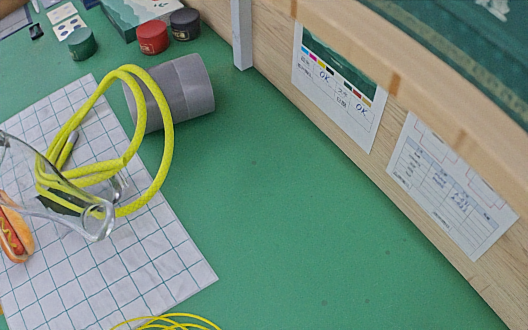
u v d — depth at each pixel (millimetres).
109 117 777
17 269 575
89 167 585
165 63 704
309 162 713
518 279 463
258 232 633
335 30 218
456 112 177
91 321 534
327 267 597
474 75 184
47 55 914
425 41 202
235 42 806
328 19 219
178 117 711
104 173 587
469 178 479
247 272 592
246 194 674
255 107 791
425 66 196
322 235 629
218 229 635
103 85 728
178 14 900
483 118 175
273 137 746
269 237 627
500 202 445
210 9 899
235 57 842
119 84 836
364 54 208
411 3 196
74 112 787
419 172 565
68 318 534
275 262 602
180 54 891
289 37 687
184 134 750
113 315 543
